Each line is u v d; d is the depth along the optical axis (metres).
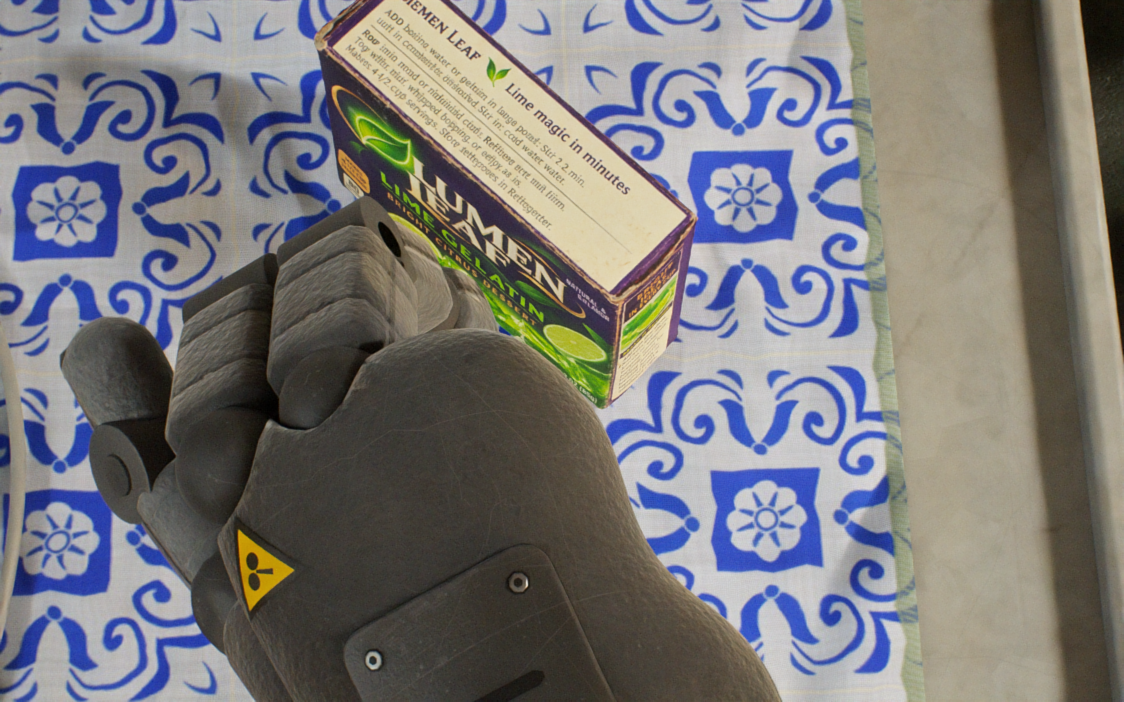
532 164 0.504
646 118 0.589
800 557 0.554
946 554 0.556
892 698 0.544
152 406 0.396
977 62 0.598
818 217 0.582
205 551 0.385
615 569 0.342
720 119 0.590
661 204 0.501
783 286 0.576
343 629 0.349
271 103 0.588
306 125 0.586
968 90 0.595
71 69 0.589
